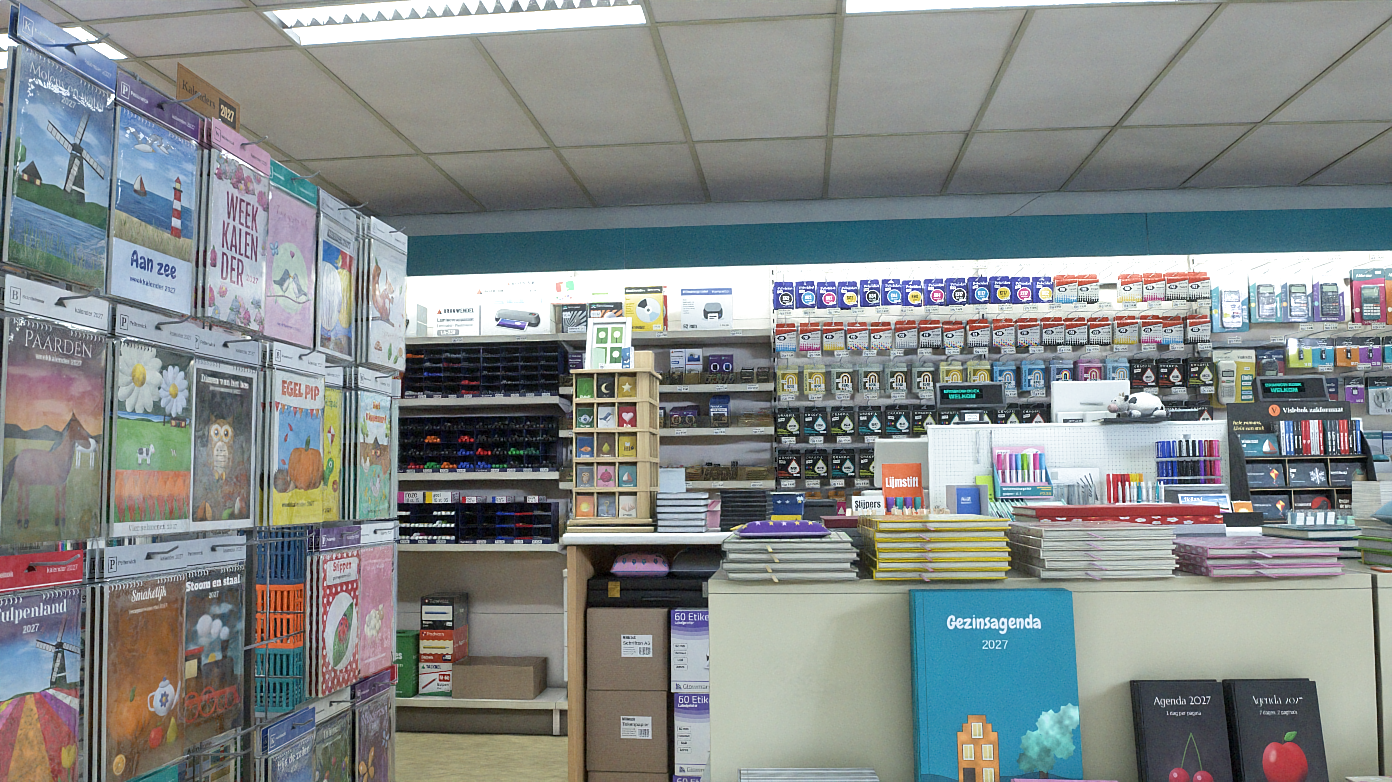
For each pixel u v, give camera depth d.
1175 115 4.266
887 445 3.830
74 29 3.332
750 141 4.595
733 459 5.240
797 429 5.185
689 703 3.362
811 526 1.242
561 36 3.492
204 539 1.755
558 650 5.389
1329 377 5.114
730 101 4.110
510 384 5.285
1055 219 4.906
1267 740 1.095
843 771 1.136
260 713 3.975
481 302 5.502
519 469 5.207
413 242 5.220
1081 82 3.915
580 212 5.652
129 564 1.507
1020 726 1.105
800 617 1.198
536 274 5.575
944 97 4.075
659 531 3.326
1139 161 4.891
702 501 3.354
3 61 3.595
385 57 3.638
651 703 3.402
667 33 3.479
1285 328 5.157
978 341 5.102
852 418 5.106
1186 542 1.234
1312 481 3.343
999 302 5.092
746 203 5.564
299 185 2.082
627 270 5.526
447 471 5.243
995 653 1.124
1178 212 4.850
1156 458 3.389
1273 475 3.362
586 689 3.480
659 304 5.214
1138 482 3.317
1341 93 3.997
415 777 4.275
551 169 4.975
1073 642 1.118
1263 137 4.533
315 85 3.880
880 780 1.173
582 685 3.419
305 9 3.345
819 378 5.147
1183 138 4.556
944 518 1.223
